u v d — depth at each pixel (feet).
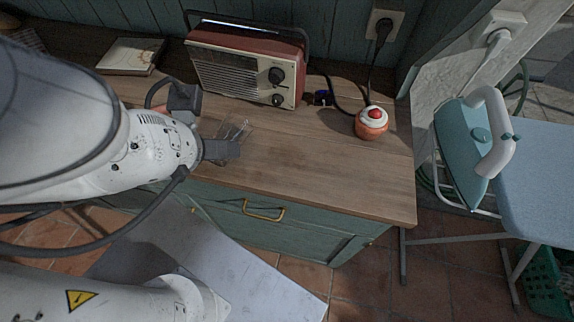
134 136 0.688
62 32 2.641
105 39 2.563
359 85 2.148
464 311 3.618
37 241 4.205
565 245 1.476
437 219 4.395
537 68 3.879
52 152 0.425
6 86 0.346
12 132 0.361
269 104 1.967
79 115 0.447
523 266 3.049
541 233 1.493
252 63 1.667
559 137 1.904
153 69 2.200
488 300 3.695
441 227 4.320
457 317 3.577
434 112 2.060
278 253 3.753
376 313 3.608
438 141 1.932
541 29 1.782
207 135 1.842
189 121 1.092
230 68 1.769
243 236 3.331
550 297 3.526
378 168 1.676
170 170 0.789
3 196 0.486
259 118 1.936
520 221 1.534
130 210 3.774
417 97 2.535
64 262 4.016
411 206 1.522
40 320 0.541
